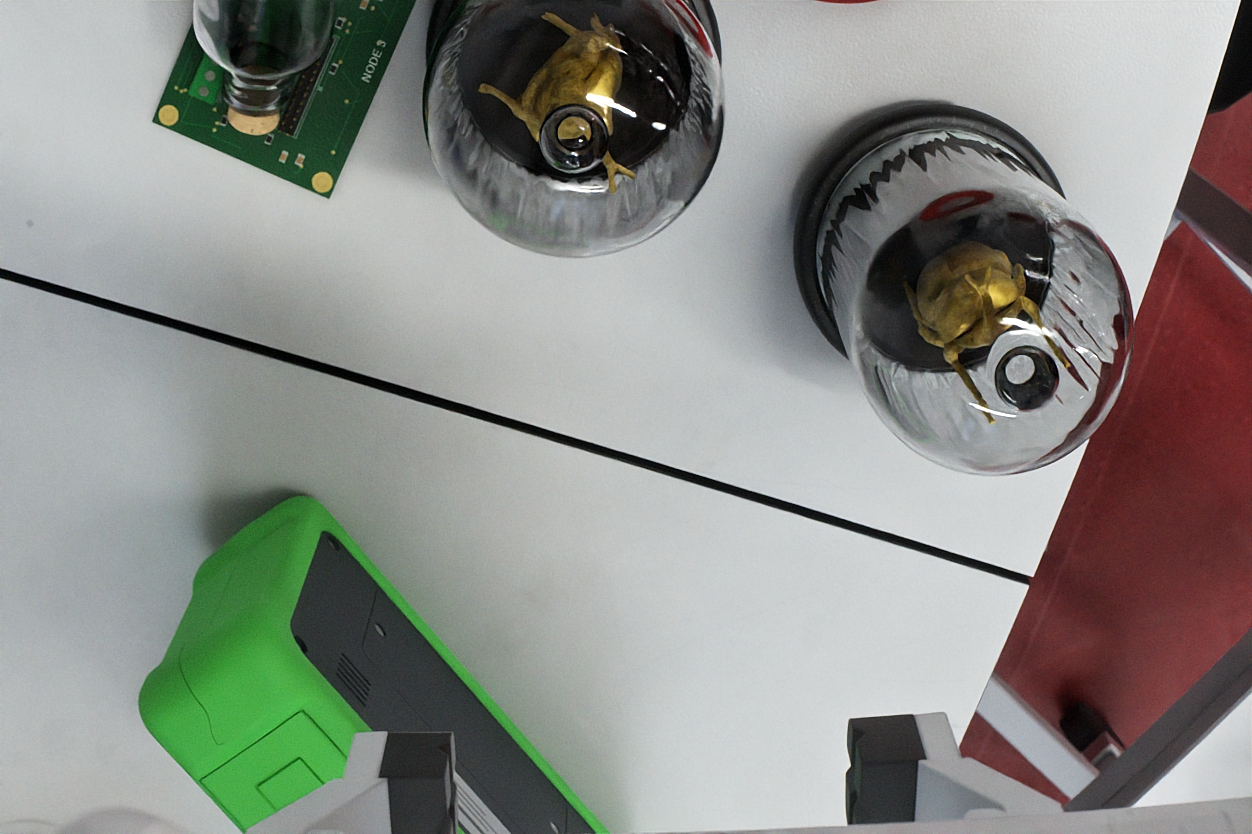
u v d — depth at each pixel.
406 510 0.620
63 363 0.626
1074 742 1.469
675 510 0.603
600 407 0.597
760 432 0.590
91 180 0.606
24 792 0.679
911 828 0.227
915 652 0.601
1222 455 1.431
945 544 0.589
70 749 0.670
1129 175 0.542
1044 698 1.524
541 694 0.631
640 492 0.603
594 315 0.589
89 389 0.627
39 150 0.606
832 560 0.597
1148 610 1.483
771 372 0.583
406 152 0.584
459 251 0.591
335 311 0.604
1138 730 1.515
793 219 0.567
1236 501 1.440
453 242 0.590
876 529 0.593
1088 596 1.490
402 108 0.580
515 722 0.635
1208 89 0.528
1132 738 1.519
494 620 0.626
